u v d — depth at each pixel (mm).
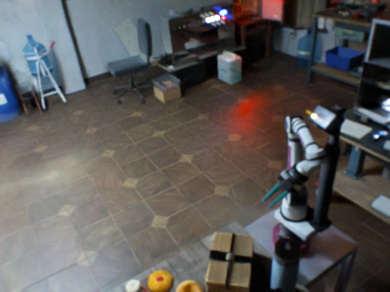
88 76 4974
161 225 2509
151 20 5080
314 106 3733
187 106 4069
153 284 1227
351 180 2376
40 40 4432
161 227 2493
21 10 4172
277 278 1067
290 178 1123
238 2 4765
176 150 3311
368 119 2142
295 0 4542
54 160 3401
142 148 3408
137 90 4307
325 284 1830
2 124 4212
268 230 1632
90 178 3088
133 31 4969
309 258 1478
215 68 4990
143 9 4943
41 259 2366
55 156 3461
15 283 2223
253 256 1298
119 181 3002
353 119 2201
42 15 4198
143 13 4969
